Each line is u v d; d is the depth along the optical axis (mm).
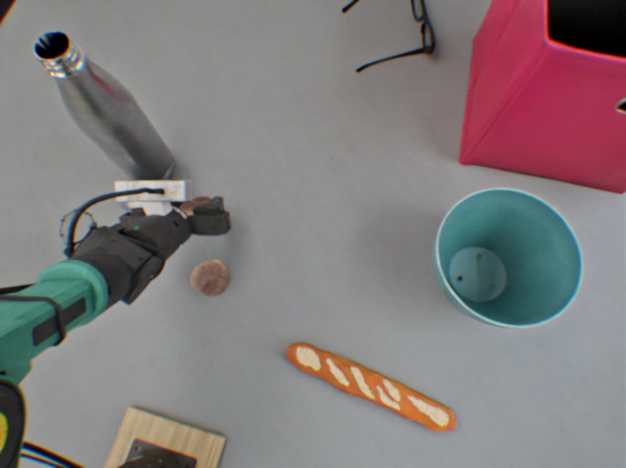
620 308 634
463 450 575
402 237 668
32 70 765
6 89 752
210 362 610
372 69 766
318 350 595
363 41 785
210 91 751
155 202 520
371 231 671
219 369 607
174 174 701
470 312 516
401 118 735
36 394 596
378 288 643
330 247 663
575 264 540
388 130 727
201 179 699
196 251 661
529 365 609
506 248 639
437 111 739
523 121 561
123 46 782
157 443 565
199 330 623
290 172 703
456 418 570
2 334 249
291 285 644
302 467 568
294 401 593
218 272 615
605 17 691
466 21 800
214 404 592
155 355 612
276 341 619
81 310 342
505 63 561
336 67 767
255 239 667
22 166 706
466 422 585
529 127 571
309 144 719
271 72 764
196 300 637
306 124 731
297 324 626
